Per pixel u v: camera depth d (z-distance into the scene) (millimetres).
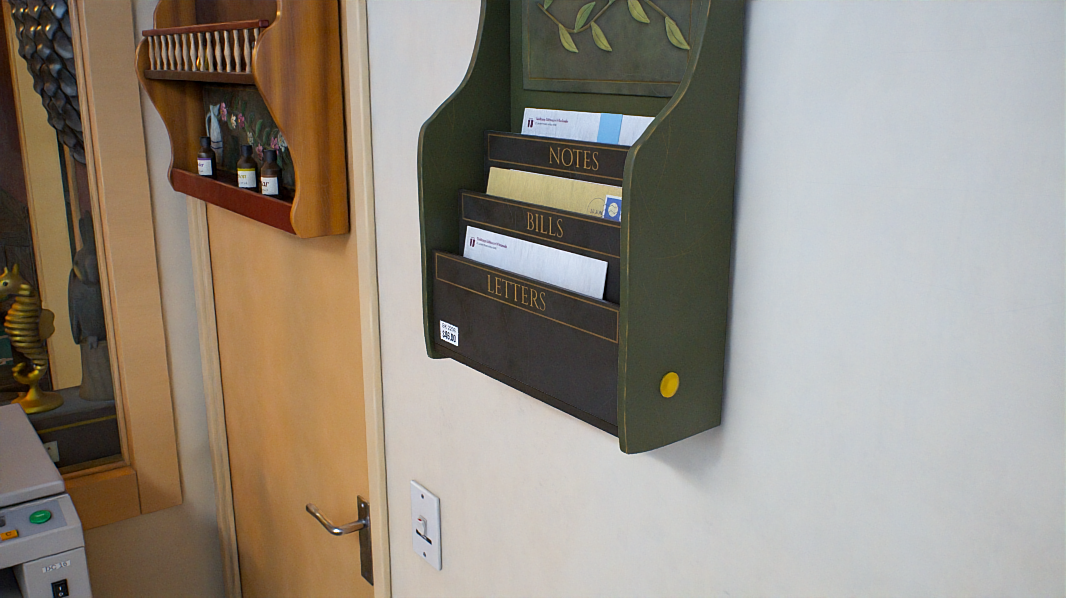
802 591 787
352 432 1529
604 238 791
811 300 734
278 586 1974
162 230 1998
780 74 724
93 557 2050
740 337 800
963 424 645
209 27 1435
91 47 1824
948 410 653
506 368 883
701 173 738
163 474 2095
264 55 1271
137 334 1996
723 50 724
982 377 629
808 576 779
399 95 1209
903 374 678
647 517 937
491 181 963
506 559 1172
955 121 616
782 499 790
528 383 857
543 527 1093
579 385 795
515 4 951
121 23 1848
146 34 1716
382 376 1378
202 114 1843
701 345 781
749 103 753
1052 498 602
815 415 748
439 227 963
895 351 680
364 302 1352
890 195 664
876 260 681
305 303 1606
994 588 644
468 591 1267
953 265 633
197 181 1706
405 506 1384
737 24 728
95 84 1843
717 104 733
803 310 742
